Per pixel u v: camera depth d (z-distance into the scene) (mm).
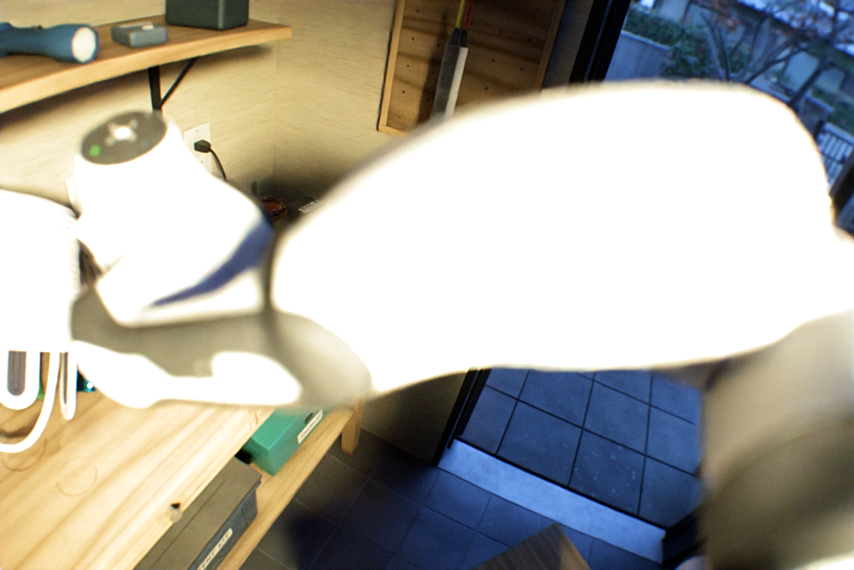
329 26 863
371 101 917
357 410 1324
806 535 78
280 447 1071
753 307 113
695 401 1976
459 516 1386
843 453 82
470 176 146
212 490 849
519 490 1492
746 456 109
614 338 138
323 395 177
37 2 440
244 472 902
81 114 586
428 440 1455
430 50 785
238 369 184
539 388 1895
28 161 531
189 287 273
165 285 263
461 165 150
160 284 261
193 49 492
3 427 496
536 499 1472
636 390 1977
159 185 276
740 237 107
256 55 894
